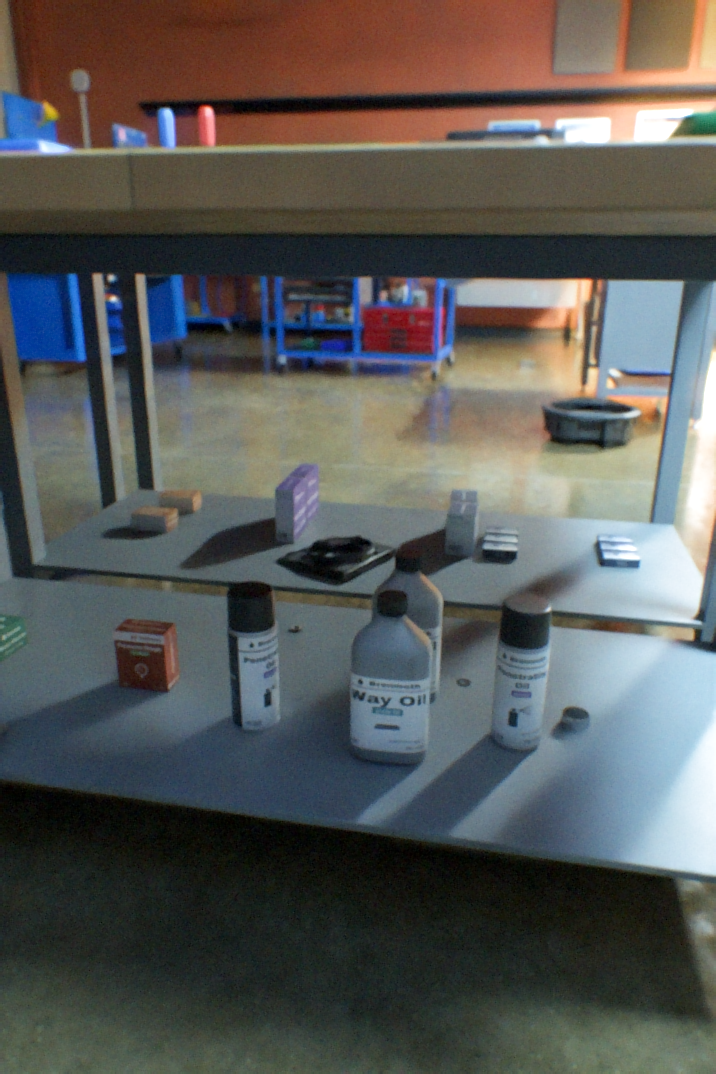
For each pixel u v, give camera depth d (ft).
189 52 27.731
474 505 5.621
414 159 1.805
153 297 22.472
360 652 3.083
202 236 3.970
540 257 3.688
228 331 28.664
